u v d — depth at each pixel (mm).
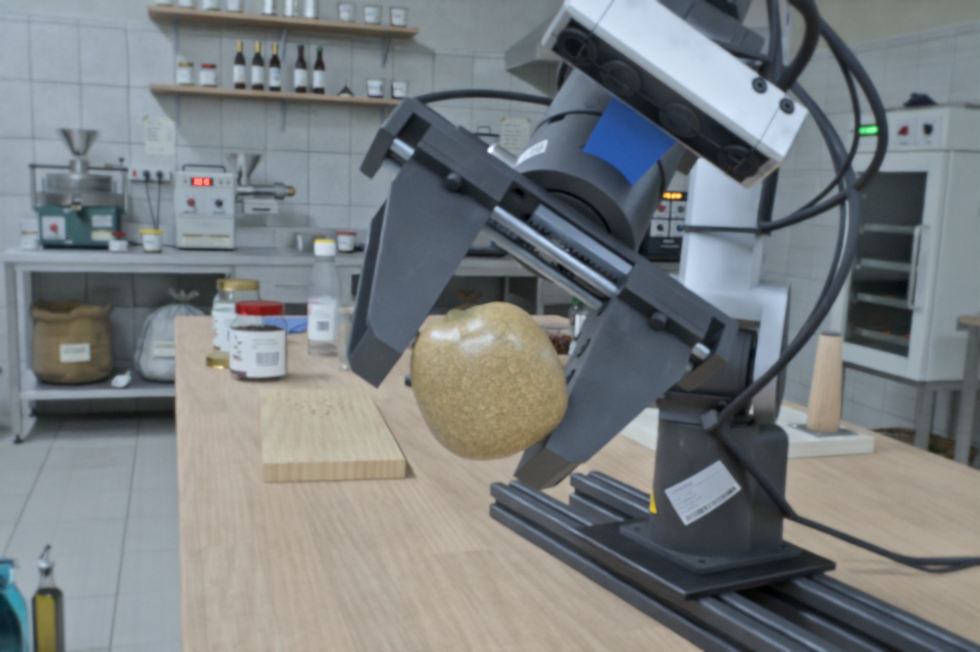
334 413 1143
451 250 345
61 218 4329
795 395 4990
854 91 564
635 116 362
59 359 4361
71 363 4371
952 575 772
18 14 4517
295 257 4454
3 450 4184
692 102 341
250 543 782
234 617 649
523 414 313
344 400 1212
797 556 693
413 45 5059
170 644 2517
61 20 4572
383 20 4996
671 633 651
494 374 309
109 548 3145
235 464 994
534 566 757
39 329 4366
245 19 4610
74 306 4625
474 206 358
